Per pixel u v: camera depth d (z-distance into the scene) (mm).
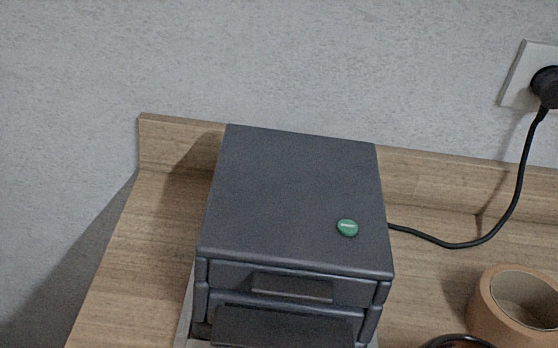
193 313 498
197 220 657
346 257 459
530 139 635
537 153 683
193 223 652
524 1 572
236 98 668
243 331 466
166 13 609
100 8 611
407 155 677
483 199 708
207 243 454
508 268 584
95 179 764
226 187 514
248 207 495
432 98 648
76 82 671
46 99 690
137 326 530
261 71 643
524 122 658
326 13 595
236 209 491
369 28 602
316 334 472
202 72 650
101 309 541
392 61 623
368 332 493
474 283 626
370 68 631
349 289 463
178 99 675
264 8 597
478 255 664
